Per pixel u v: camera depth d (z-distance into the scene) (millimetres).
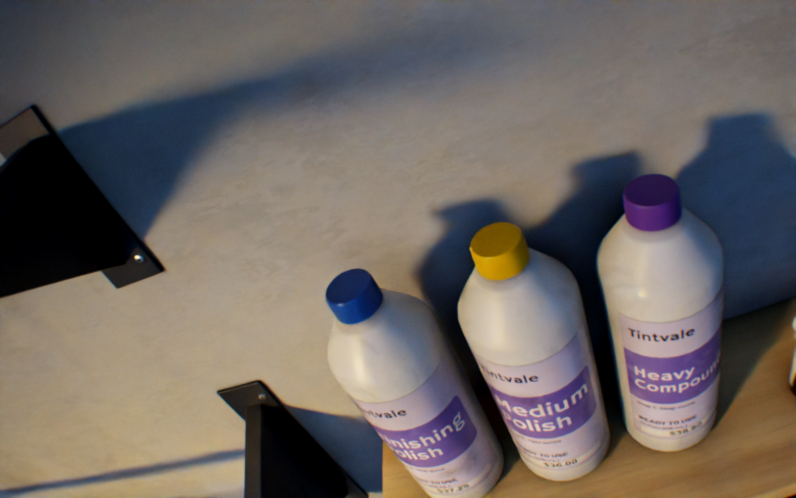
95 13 298
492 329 324
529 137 358
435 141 360
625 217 312
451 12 306
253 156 365
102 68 321
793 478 351
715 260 298
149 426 572
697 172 375
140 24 304
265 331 473
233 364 502
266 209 392
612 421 453
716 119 348
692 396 357
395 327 340
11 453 627
